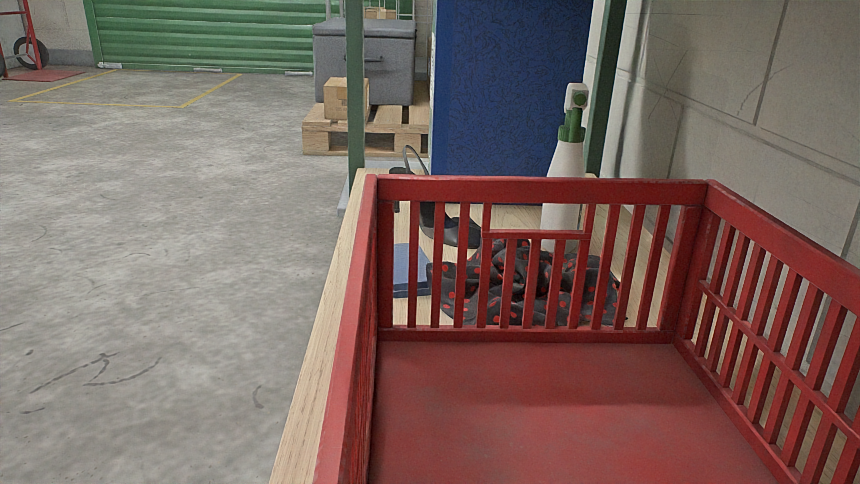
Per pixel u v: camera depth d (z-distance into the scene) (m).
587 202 0.630
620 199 0.630
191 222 1.679
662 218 0.643
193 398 0.988
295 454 0.534
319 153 2.342
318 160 2.283
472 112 1.077
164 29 4.084
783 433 0.580
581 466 0.520
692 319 0.668
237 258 1.475
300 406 0.593
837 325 0.454
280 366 1.073
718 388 0.604
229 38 4.111
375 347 0.651
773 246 0.520
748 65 0.848
